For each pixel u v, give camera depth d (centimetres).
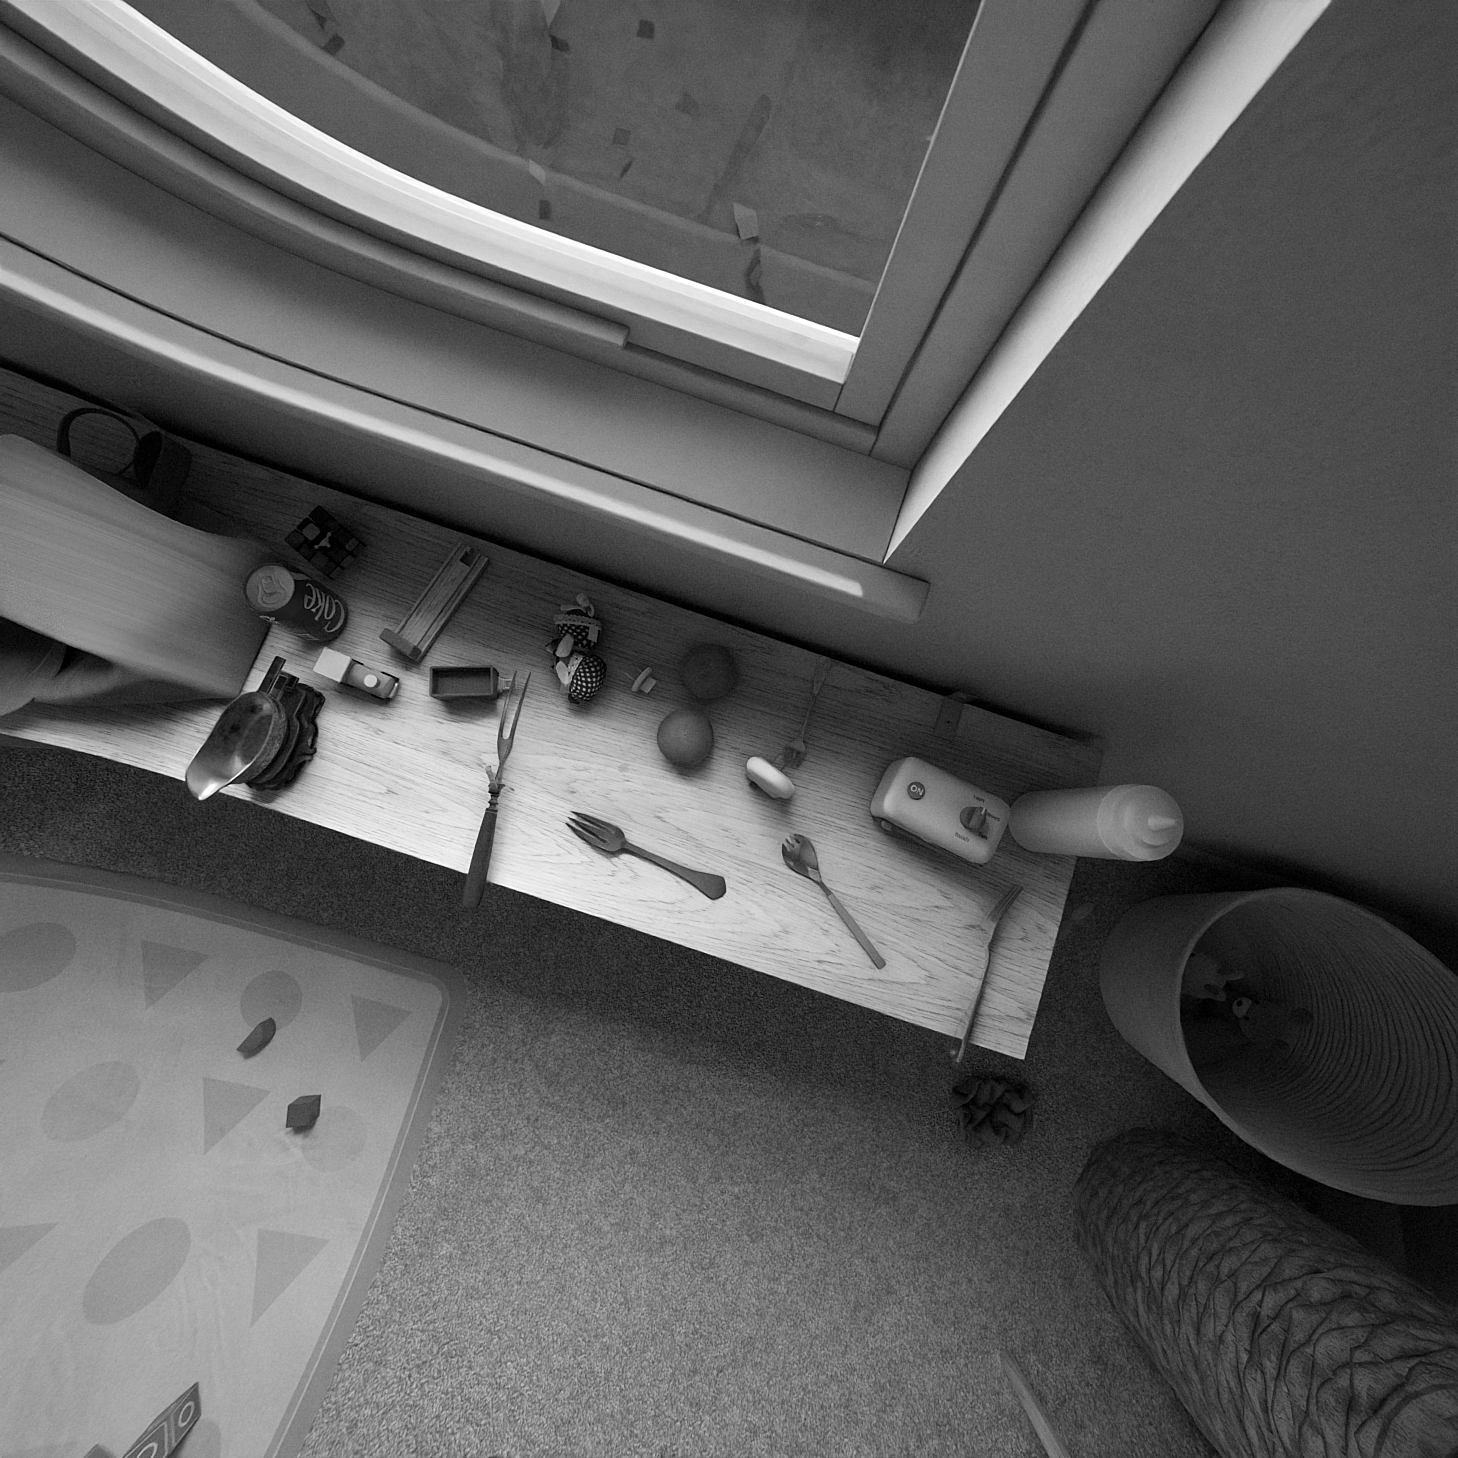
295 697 83.5
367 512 91.6
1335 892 143.9
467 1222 139.6
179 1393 135.2
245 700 79.6
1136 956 137.5
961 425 50.7
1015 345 42.6
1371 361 31.8
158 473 84.9
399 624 90.1
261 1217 137.6
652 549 80.3
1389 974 130.8
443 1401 136.7
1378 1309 105.1
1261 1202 121.2
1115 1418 142.3
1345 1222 144.5
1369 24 23.9
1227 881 154.8
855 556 64.9
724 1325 139.9
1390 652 52.7
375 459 81.3
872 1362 140.6
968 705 92.6
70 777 145.6
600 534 81.1
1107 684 75.4
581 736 89.7
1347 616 49.6
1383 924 125.0
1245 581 48.9
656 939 147.4
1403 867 109.6
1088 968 151.2
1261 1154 148.7
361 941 144.2
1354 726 66.3
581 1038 144.5
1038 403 38.9
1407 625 49.0
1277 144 25.8
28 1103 138.6
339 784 87.5
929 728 92.0
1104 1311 143.9
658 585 92.4
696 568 81.6
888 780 85.7
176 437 91.5
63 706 87.1
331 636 88.0
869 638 85.7
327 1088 140.3
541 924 146.6
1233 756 84.4
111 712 87.2
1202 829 127.5
